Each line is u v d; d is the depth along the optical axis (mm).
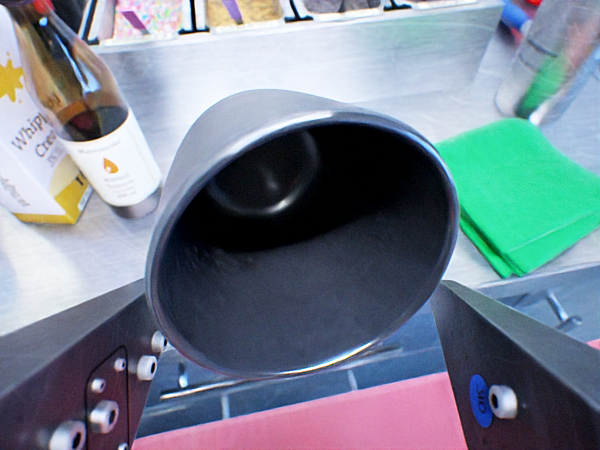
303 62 433
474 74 496
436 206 105
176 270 105
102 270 352
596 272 364
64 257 362
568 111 475
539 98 426
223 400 565
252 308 132
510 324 84
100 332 79
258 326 126
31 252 366
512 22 567
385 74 468
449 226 104
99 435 80
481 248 353
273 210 171
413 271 120
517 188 376
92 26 407
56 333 74
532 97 429
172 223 76
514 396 75
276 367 116
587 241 362
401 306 121
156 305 85
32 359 64
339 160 149
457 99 493
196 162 77
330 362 121
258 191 166
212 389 354
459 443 276
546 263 348
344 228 149
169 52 394
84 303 91
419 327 470
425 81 489
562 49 381
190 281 115
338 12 425
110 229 380
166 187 89
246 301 133
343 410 290
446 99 494
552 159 398
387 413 289
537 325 84
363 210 142
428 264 115
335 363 121
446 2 424
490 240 341
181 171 82
